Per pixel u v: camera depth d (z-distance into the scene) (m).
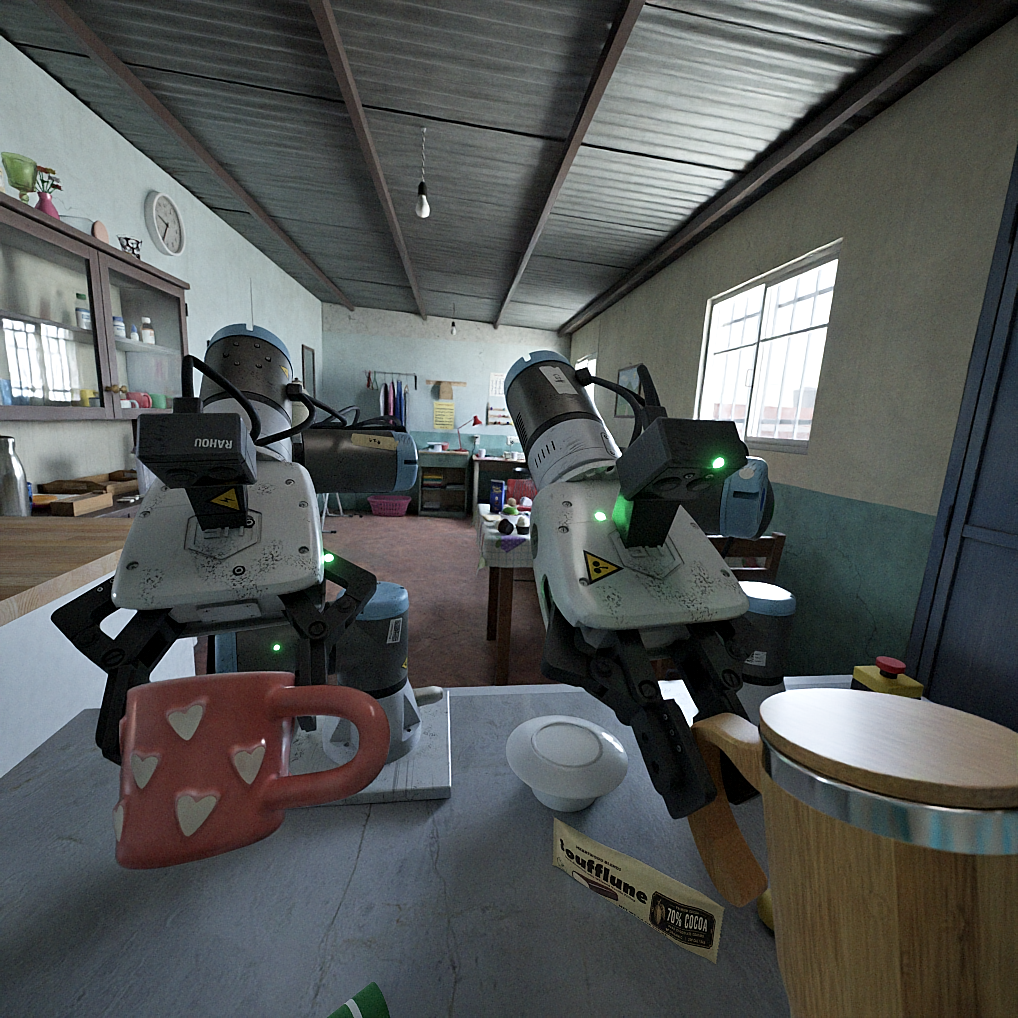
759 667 0.680
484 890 0.470
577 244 3.148
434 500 6.254
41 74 1.865
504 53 1.565
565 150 1.988
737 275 2.448
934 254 1.429
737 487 0.348
